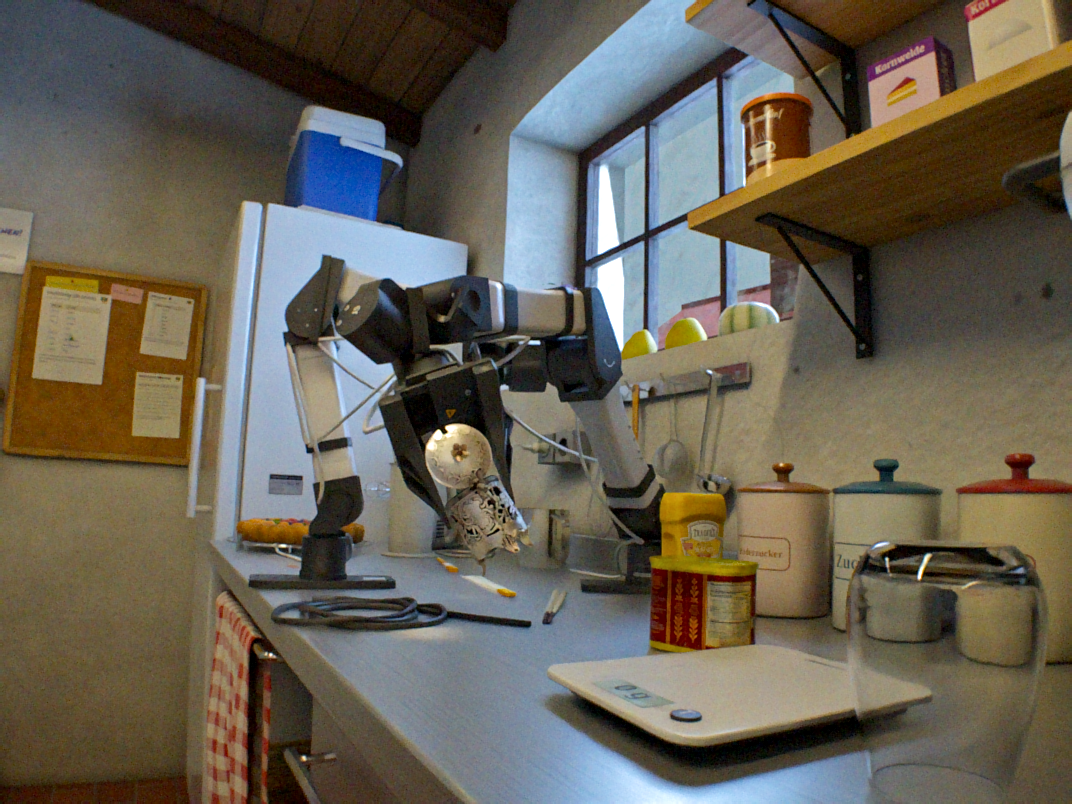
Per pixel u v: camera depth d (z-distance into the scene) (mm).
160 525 2245
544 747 375
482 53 2210
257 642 930
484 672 536
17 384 2045
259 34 2382
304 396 972
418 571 1203
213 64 2442
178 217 2348
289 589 915
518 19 1995
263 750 943
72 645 2076
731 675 474
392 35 2272
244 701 944
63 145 2172
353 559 1353
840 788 320
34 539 2047
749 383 1099
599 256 1925
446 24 2039
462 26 2034
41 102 2141
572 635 695
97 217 2215
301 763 585
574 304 882
